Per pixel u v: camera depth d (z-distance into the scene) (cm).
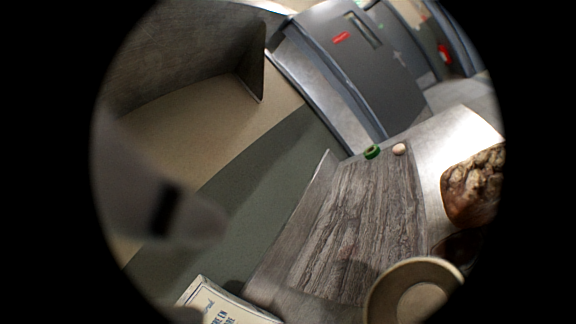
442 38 144.6
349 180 48.9
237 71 48.3
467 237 11.8
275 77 64.1
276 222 38.8
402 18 176.9
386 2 171.6
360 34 130.2
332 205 44.6
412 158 33.6
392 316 9.7
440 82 207.1
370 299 9.7
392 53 137.9
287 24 126.8
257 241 33.4
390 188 32.4
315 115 72.4
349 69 134.1
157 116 27.7
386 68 139.2
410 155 35.0
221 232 6.4
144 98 24.4
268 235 35.9
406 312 9.7
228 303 16.5
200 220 5.0
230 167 36.6
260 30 36.1
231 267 27.0
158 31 15.0
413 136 40.0
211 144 35.4
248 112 46.9
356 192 41.2
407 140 40.6
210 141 35.5
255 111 49.0
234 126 41.7
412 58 220.6
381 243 23.2
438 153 27.5
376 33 132.2
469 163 12.1
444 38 138.7
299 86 70.8
